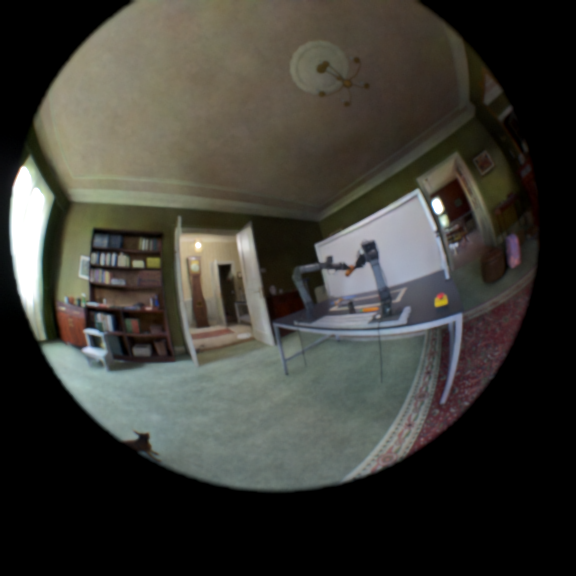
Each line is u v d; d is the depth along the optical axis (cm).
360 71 102.0
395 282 125.2
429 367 37.0
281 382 100.9
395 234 131.4
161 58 54.3
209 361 155.0
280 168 265.6
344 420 33.1
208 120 148.2
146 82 69.5
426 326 36.2
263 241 369.6
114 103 64.4
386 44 53.1
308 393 75.7
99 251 144.9
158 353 134.6
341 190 379.7
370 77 107.2
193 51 63.5
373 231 154.3
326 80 118.6
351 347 137.9
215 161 215.5
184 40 47.6
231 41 65.8
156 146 151.3
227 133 174.9
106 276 132.1
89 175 115.8
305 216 487.7
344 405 48.4
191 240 491.4
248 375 120.1
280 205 396.7
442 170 344.3
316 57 90.6
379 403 35.3
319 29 57.6
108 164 128.3
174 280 223.4
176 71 76.5
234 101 134.4
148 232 204.6
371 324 62.2
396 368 62.5
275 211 413.7
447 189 439.4
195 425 29.9
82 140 64.2
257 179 281.8
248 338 263.1
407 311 52.2
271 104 148.1
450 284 48.1
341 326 77.6
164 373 95.6
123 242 184.2
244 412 56.1
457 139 139.9
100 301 115.0
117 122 87.7
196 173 226.6
